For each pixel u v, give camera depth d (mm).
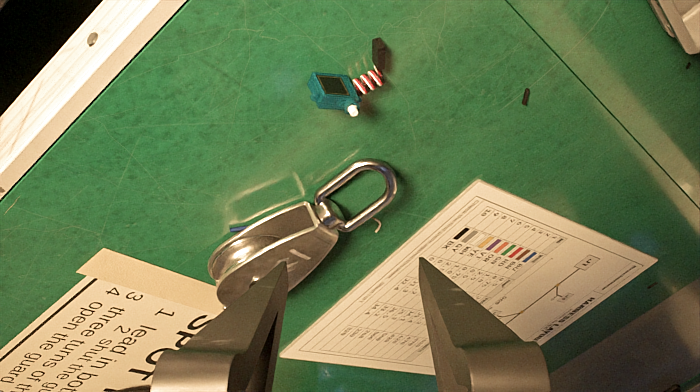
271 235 461
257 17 342
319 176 444
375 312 593
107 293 457
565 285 682
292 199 451
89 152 368
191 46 341
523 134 484
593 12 419
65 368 503
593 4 414
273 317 240
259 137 401
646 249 689
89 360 505
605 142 526
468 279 606
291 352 595
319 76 378
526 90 450
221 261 461
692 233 699
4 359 471
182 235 441
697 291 826
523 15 401
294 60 369
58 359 492
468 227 544
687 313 871
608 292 730
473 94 436
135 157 381
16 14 1186
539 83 450
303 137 413
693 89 514
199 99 367
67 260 422
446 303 227
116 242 425
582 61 448
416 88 415
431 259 561
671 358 987
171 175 400
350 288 555
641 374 994
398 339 645
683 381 1098
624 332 844
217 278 474
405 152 455
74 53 346
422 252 548
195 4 325
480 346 195
